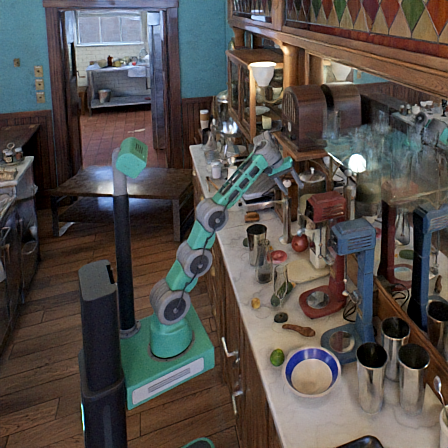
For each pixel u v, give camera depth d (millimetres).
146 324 1593
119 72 8460
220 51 4927
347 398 1364
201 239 1498
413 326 1493
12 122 4174
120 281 1516
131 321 1549
